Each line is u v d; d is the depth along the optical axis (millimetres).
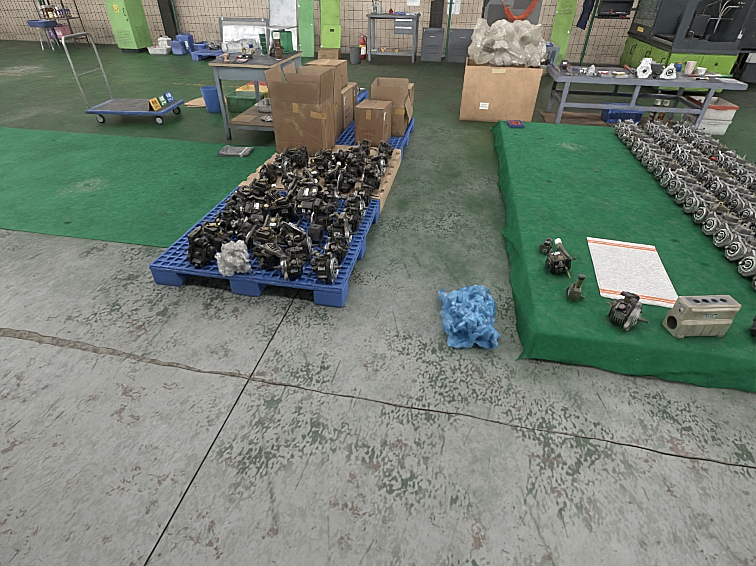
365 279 2457
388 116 3953
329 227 2469
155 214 3086
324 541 1318
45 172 3712
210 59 8722
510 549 1305
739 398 1784
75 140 4425
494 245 2782
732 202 2801
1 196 3309
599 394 1794
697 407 1744
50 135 4555
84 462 1523
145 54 9177
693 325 1827
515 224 2764
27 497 1420
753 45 5849
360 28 8785
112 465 1515
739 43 5864
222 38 9302
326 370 1889
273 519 1370
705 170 3161
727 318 1823
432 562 1274
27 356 1940
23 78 6992
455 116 5341
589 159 3688
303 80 3674
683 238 2577
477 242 2811
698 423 1681
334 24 8686
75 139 4452
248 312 2207
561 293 2118
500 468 1519
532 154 3764
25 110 5381
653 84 4539
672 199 3033
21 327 2098
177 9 9660
